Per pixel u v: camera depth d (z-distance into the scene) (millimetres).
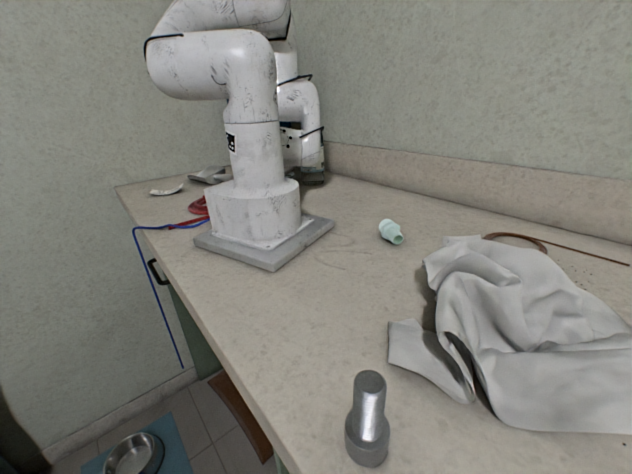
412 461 190
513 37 464
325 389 239
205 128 963
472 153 569
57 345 901
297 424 215
